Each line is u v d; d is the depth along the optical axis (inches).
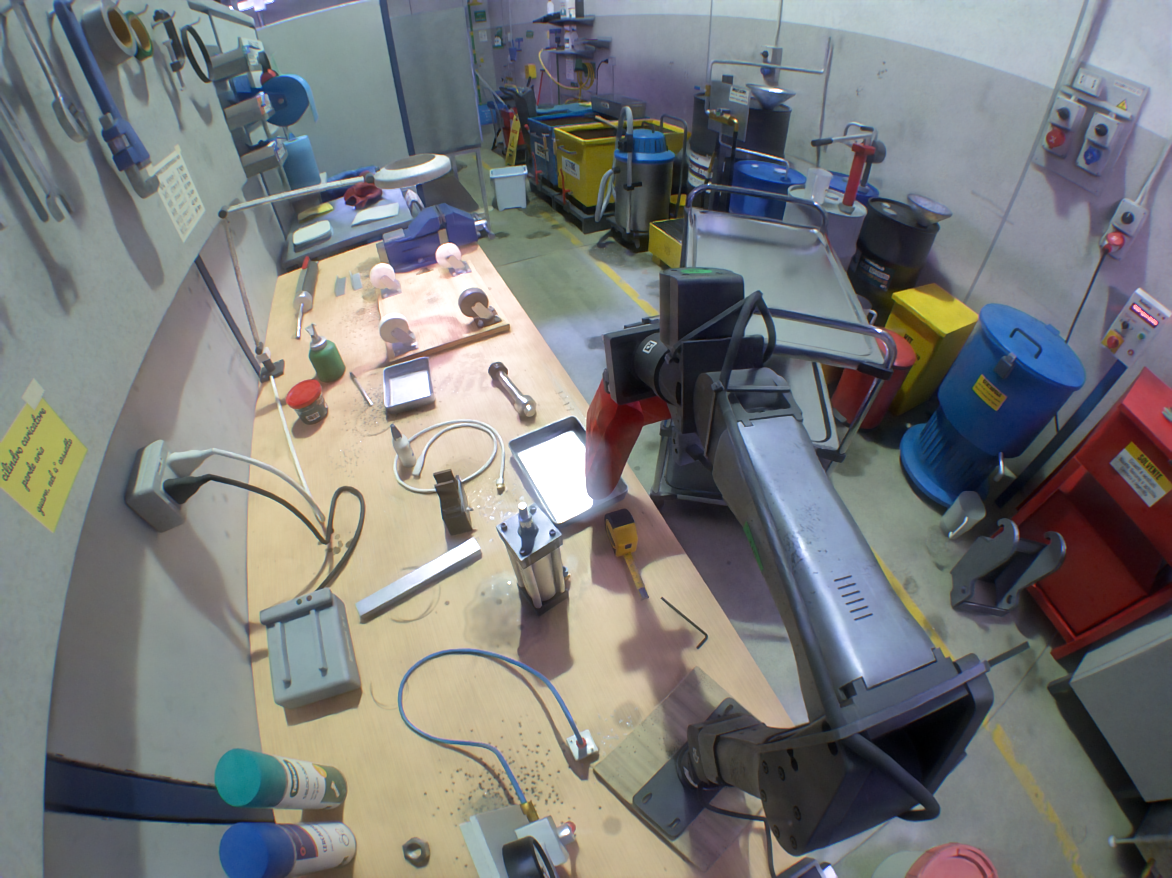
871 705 5.98
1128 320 35.56
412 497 31.67
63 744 8.65
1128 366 37.30
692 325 13.35
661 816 17.98
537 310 106.58
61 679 9.80
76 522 11.94
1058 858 29.61
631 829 18.38
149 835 10.08
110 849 8.15
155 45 20.96
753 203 79.46
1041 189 47.57
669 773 19.32
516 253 126.80
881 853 36.91
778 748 7.51
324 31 68.45
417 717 22.22
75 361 13.55
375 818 18.53
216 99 35.07
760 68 89.93
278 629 22.72
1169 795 23.51
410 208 74.22
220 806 14.68
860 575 7.85
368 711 22.31
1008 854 32.34
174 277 24.24
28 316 10.75
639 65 130.94
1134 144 30.63
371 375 40.50
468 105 101.41
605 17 132.30
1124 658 32.33
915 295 70.99
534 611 26.12
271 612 23.36
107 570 14.45
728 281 12.84
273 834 12.58
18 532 8.94
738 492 10.62
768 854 16.61
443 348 41.79
